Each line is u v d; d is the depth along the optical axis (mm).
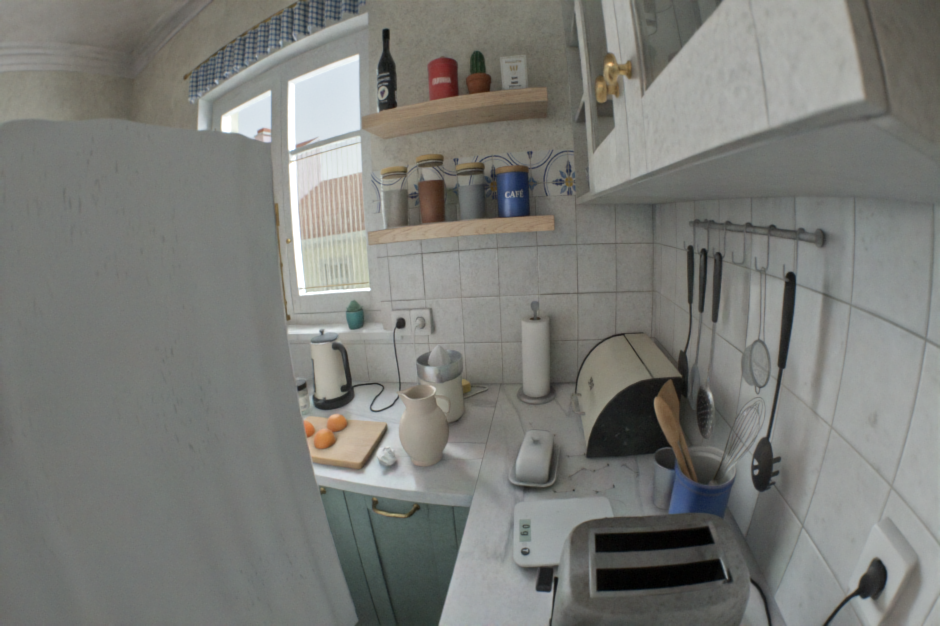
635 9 299
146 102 1510
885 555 145
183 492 232
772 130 123
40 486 81
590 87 647
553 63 1151
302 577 384
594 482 807
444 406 1116
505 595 548
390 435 1091
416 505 892
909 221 163
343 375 1310
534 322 1194
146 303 210
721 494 481
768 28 101
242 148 317
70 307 131
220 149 286
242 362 329
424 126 1197
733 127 156
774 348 494
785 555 381
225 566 270
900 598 104
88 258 146
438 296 1387
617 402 859
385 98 1125
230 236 310
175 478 224
